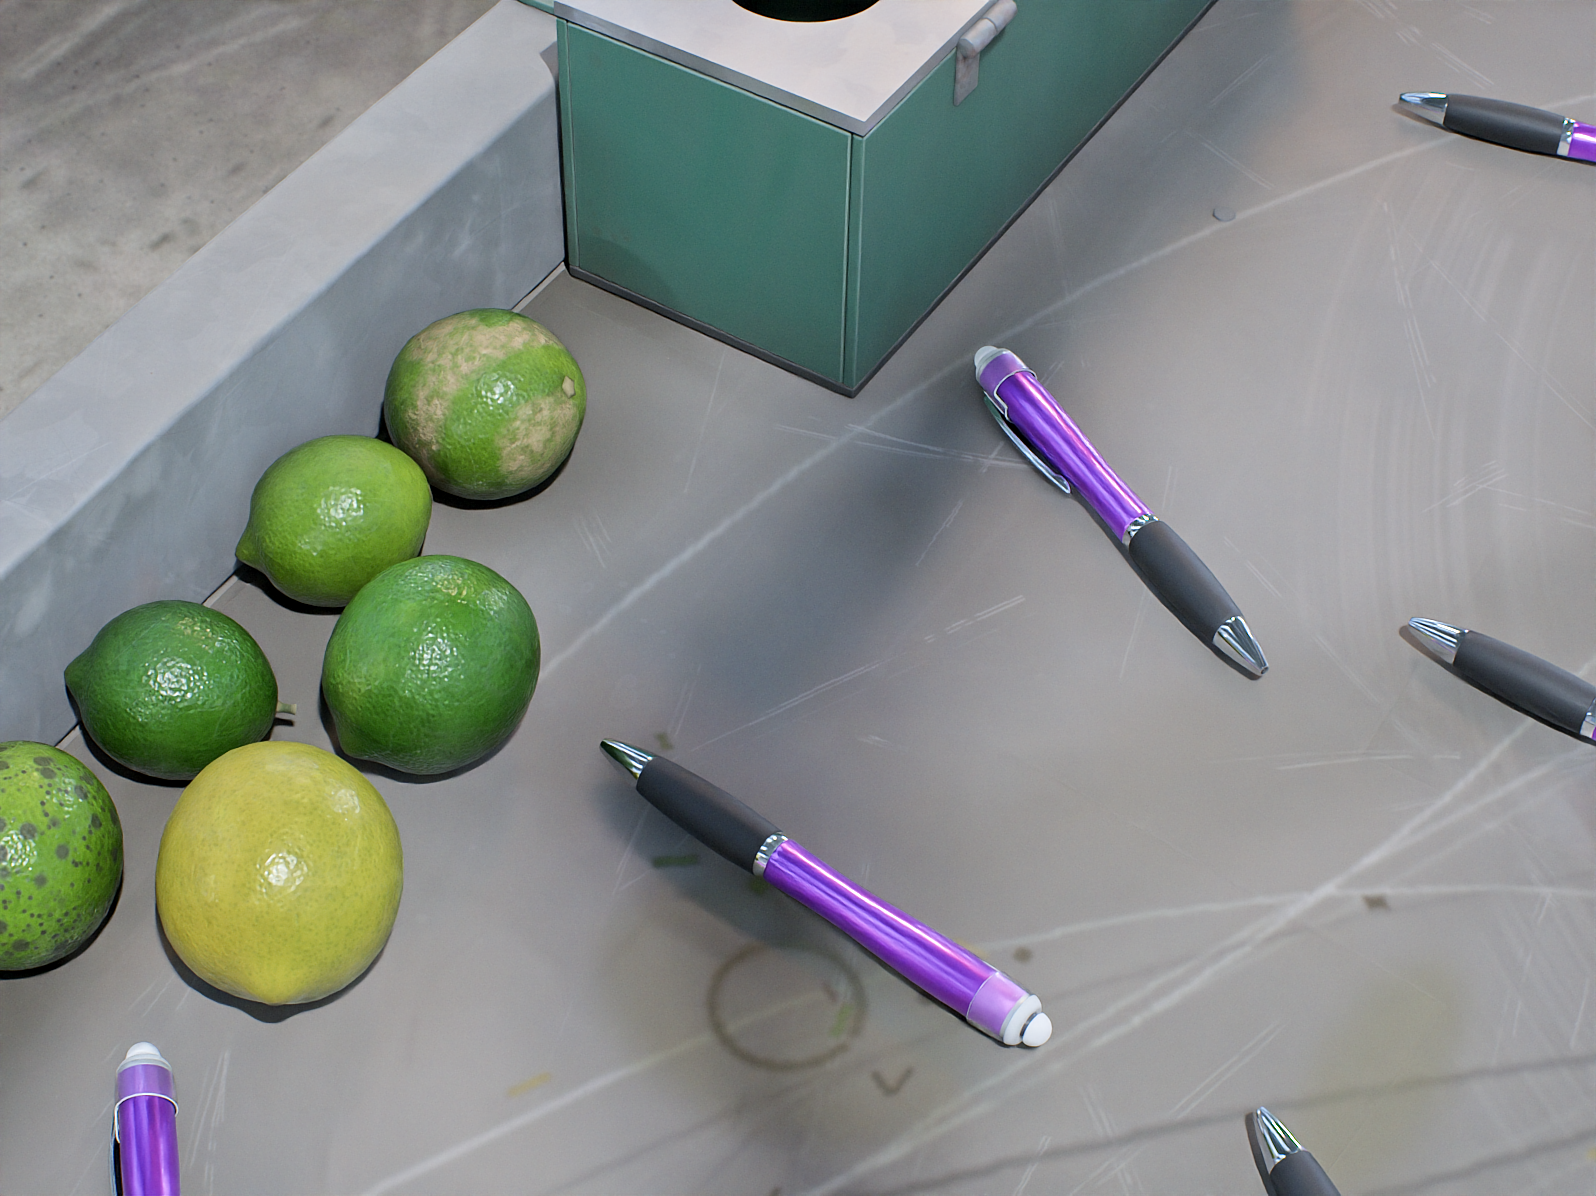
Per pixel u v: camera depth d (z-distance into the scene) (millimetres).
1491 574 770
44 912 645
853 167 749
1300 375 824
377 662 685
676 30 762
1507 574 770
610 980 674
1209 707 736
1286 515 784
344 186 767
